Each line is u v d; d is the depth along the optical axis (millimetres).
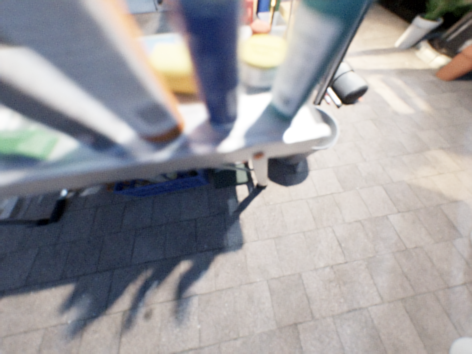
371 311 472
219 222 603
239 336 450
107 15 82
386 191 654
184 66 194
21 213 629
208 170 713
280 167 715
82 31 79
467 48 876
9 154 166
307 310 475
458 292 491
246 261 540
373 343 440
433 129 811
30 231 596
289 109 182
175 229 593
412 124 829
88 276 525
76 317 475
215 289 504
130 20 1521
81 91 111
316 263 534
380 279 510
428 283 503
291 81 153
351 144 772
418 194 645
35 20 70
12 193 205
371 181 676
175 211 625
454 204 624
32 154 172
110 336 454
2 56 101
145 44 297
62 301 494
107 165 182
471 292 491
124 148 194
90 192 669
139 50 106
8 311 484
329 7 94
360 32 1338
